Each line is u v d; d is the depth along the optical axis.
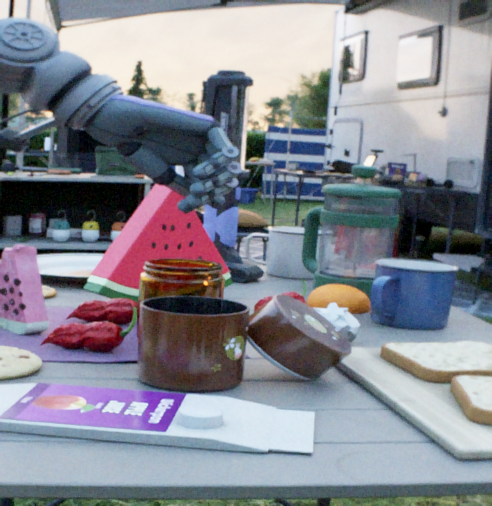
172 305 0.724
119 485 0.495
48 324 0.841
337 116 7.946
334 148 8.037
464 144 5.198
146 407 0.605
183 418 0.570
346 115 7.662
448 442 0.560
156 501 1.899
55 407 0.597
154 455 0.541
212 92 1.126
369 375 0.711
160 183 0.780
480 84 4.905
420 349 0.761
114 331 0.770
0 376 0.684
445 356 0.740
